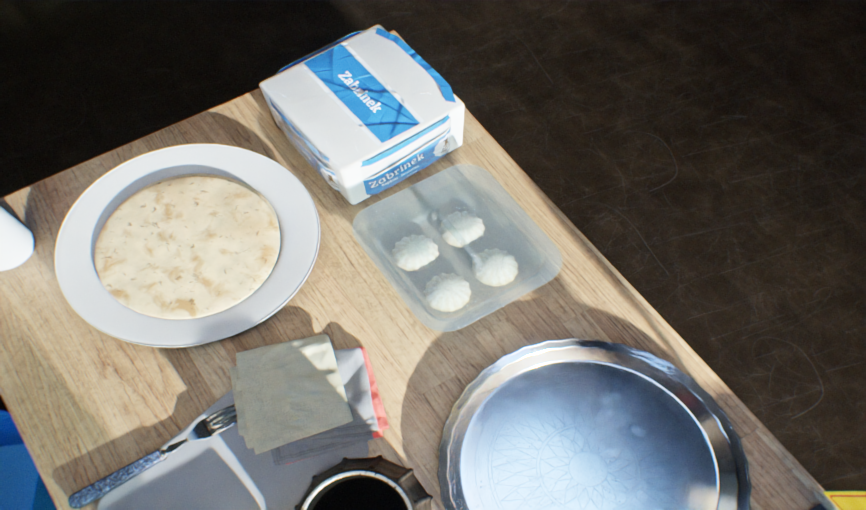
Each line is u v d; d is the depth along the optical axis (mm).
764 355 1535
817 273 1614
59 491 675
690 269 1619
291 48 1887
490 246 780
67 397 712
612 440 691
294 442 683
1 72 1853
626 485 674
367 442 691
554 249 778
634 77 1845
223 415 691
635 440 691
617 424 697
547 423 698
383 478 594
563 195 1700
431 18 1929
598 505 667
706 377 719
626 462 683
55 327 743
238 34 1906
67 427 700
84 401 710
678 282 1606
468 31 1910
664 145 1758
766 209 1683
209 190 777
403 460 685
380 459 665
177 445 682
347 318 745
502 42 1894
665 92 1824
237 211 765
